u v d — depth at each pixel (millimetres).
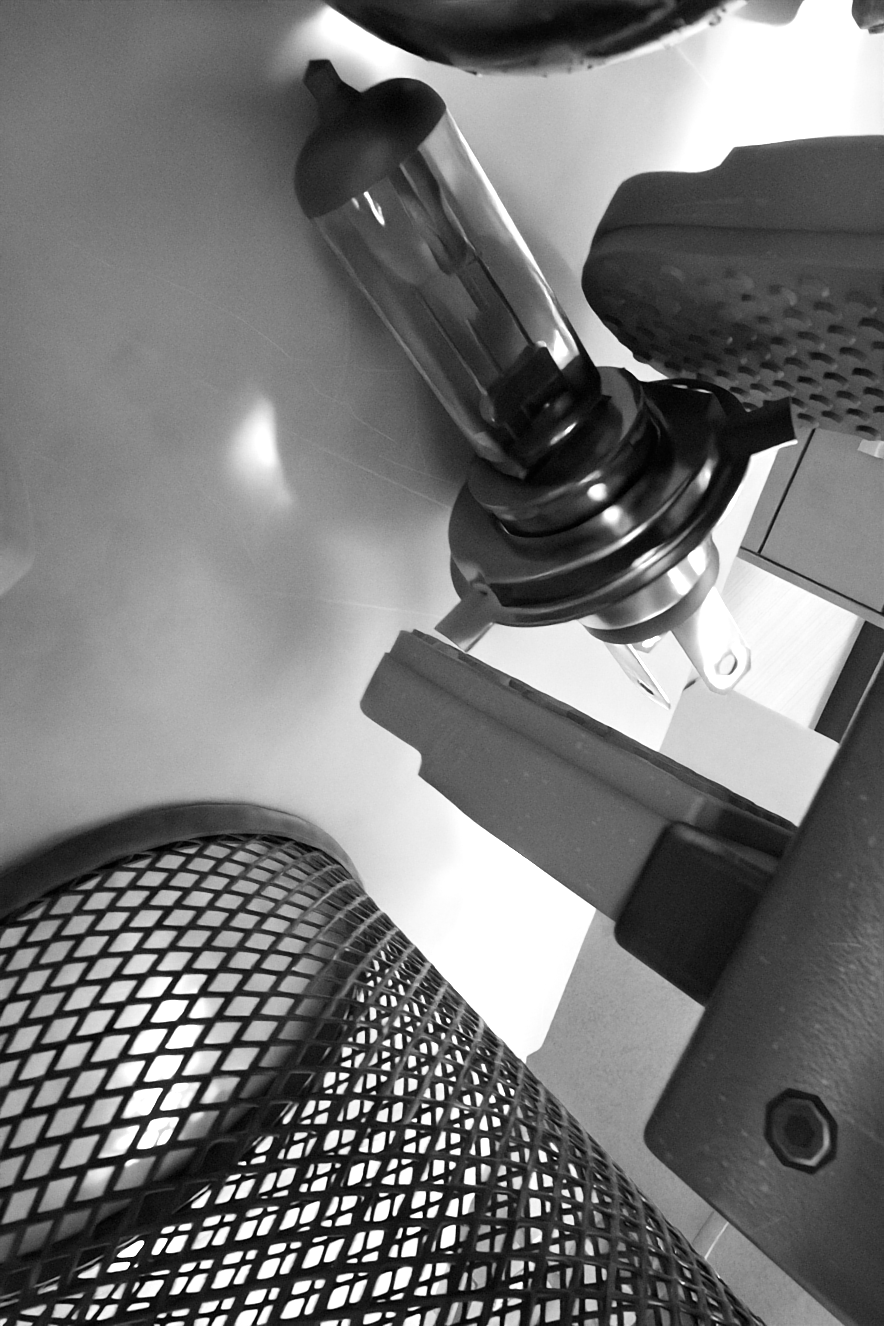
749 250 92
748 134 141
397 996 114
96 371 96
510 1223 89
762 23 132
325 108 90
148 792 125
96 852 118
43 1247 86
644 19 66
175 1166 169
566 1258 87
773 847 91
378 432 122
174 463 106
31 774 112
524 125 115
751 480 188
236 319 103
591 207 128
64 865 116
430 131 88
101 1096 94
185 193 93
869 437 117
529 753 90
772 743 2018
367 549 130
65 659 108
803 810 1872
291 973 109
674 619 124
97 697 113
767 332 103
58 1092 141
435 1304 80
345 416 118
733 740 2037
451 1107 99
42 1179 90
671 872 76
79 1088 143
